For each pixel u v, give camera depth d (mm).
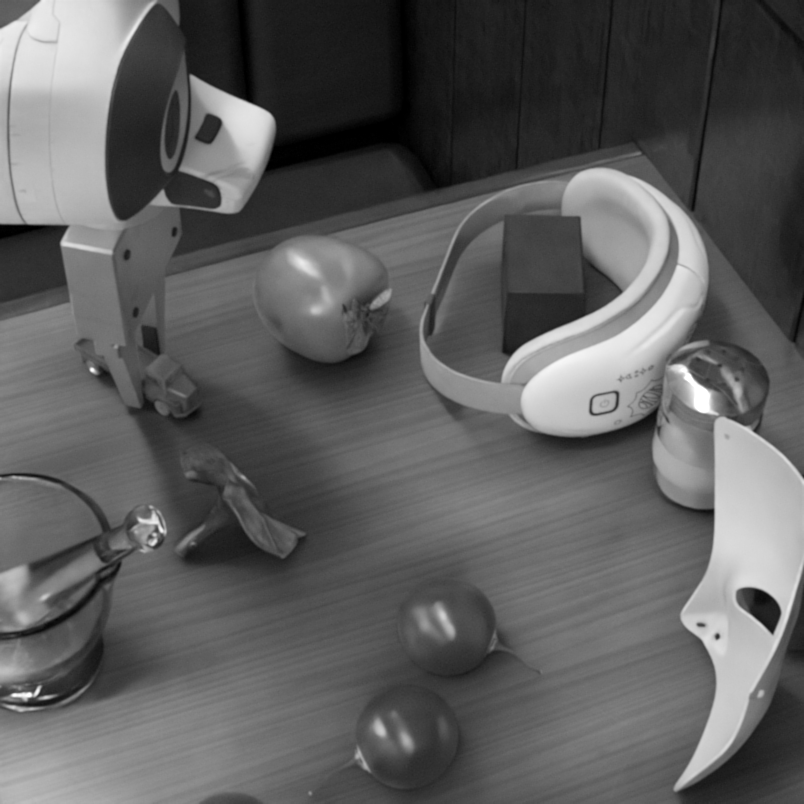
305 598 984
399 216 1215
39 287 1600
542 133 1438
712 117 1146
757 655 900
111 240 946
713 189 1174
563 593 987
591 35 1292
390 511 1029
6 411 1084
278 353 1120
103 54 783
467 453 1061
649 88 1224
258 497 1029
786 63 1035
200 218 1667
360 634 967
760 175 1105
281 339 1089
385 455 1059
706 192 1185
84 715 928
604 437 1070
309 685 943
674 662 953
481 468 1052
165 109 797
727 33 1094
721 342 999
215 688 941
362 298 1076
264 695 938
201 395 1094
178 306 1150
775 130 1071
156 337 1085
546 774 904
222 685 943
